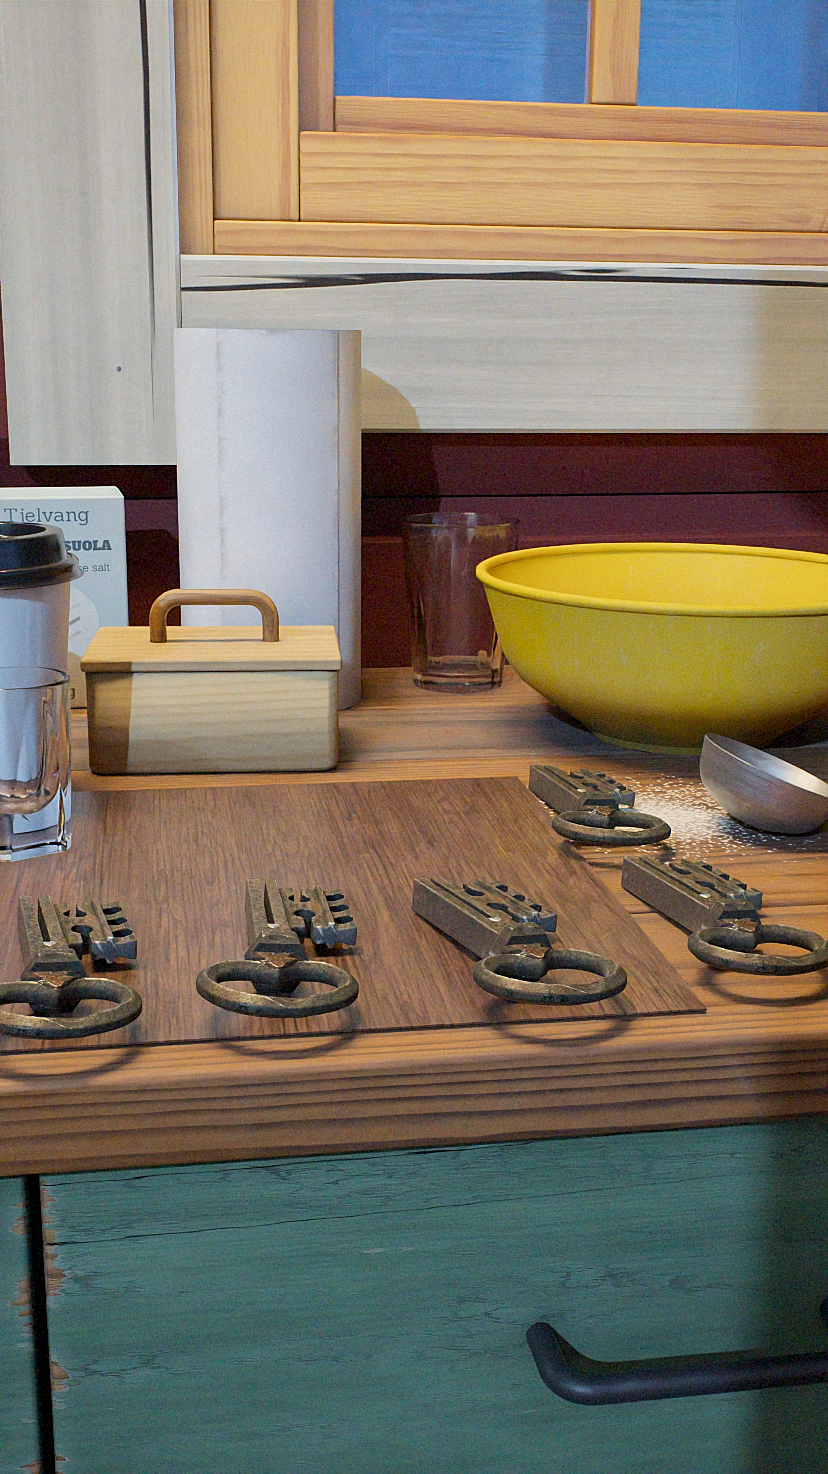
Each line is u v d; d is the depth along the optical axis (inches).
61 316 39.11
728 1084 20.75
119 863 26.94
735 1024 21.05
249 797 30.84
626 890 26.09
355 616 38.39
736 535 44.24
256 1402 21.80
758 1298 22.70
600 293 41.21
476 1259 21.79
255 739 32.54
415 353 40.84
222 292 39.69
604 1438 22.89
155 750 32.41
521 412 41.67
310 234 40.25
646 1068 20.50
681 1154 21.89
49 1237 20.68
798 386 42.69
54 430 39.77
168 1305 21.20
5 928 23.96
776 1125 22.02
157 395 39.95
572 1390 20.96
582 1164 21.68
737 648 31.54
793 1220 22.46
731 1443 23.28
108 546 37.39
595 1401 20.93
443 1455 22.52
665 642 31.63
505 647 35.26
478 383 41.29
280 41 39.36
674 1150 21.86
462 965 22.74
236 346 35.33
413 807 30.30
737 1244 22.41
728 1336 22.79
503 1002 21.49
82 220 38.62
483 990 21.88
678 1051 20.51
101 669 31.82
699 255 41.97
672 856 27.82
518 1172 21.55
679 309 41.65
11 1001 20.29
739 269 41.63
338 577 37.46
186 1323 21.32
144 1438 21.66
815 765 33.85
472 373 41.20
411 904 25.15
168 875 26.37
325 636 34.42
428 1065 19.99
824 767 33.70
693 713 32.59
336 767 33.30
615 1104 20.56
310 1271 21.42
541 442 42.66
